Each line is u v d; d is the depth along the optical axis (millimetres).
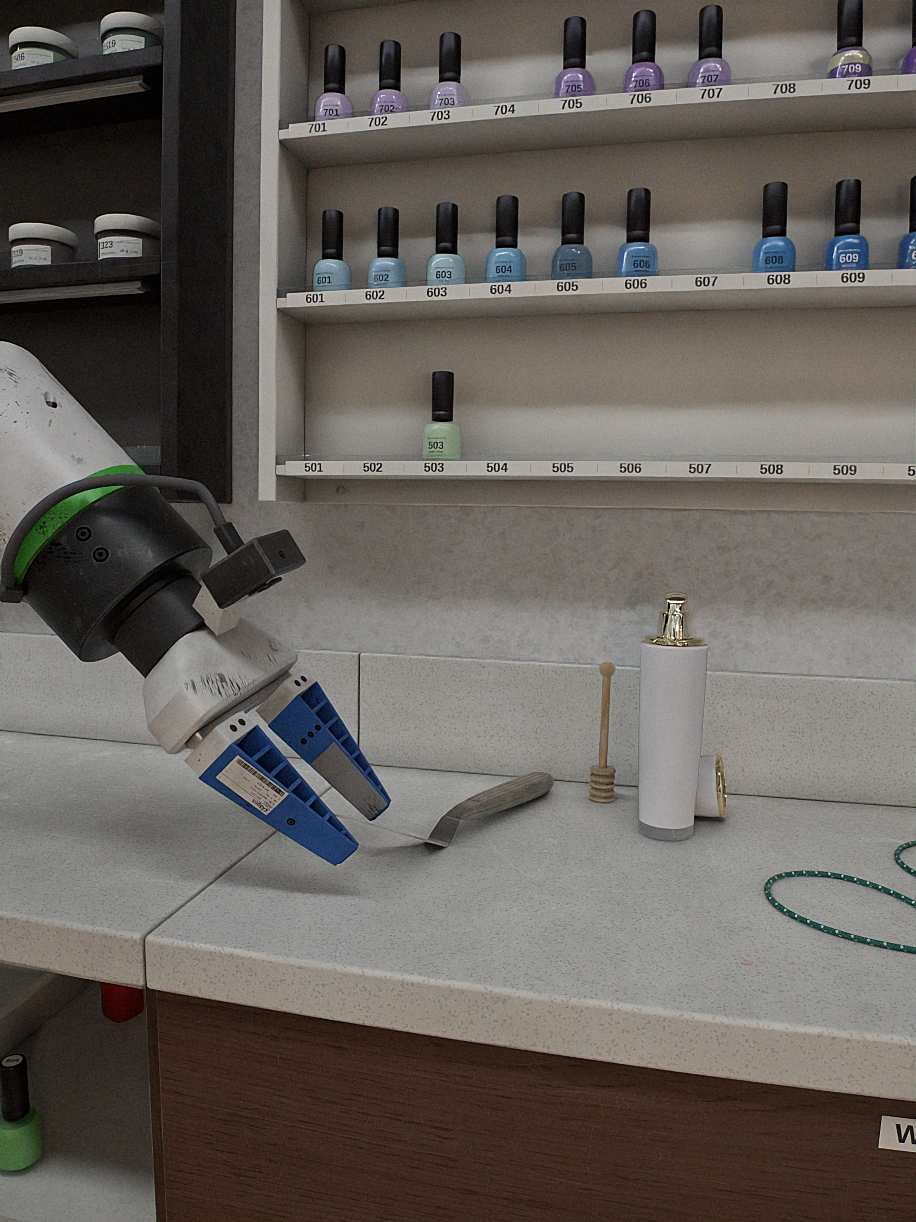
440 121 632
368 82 703
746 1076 363
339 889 491
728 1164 376
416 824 602
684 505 677
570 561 712
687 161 651
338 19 704
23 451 455
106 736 809
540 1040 384
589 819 618
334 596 763
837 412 642
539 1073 393
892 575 655
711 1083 374
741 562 681
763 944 431
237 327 762
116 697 803
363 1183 419
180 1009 435
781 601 676
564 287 622
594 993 383
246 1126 432
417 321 711
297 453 728
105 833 569
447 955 417
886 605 658
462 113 628
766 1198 373
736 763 677
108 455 482
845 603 665
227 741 441
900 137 615
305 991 409
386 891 490
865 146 621
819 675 667
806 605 672
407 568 745
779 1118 369
